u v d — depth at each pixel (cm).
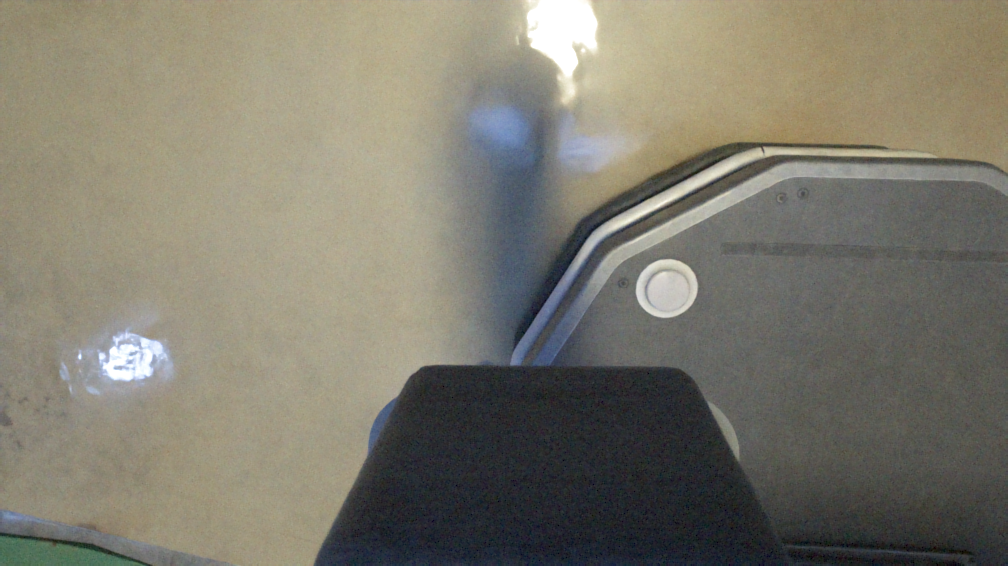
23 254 83.6
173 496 91.4
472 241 78.3
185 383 86.5
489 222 77.6
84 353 86.6
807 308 51.3
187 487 90.8
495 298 80.0
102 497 92.5
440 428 5.8
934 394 52.3
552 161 75.1
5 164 80.7
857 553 55.8
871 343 51.6
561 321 53.5
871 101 70.7
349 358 83.6
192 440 88.7
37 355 87.3
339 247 79.9
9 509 94.4
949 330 50.9
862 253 49.7
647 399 6.3
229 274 82.0
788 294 51.2
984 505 54.4
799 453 54.6
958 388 52.0
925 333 51.1
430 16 72.1
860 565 54.9
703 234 50.5
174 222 80.8
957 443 53.2
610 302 52.5
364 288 81.0
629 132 73.6
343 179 77.7
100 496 92.4
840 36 69.2
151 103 77.2
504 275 79.1
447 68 73.4
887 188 48.5
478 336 81.4
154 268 82.6
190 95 76.5
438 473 5.1
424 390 6.6
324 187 78.1
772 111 71.8
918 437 53.4
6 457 92.1
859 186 48.6
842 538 56.3
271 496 90.0
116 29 75.3
